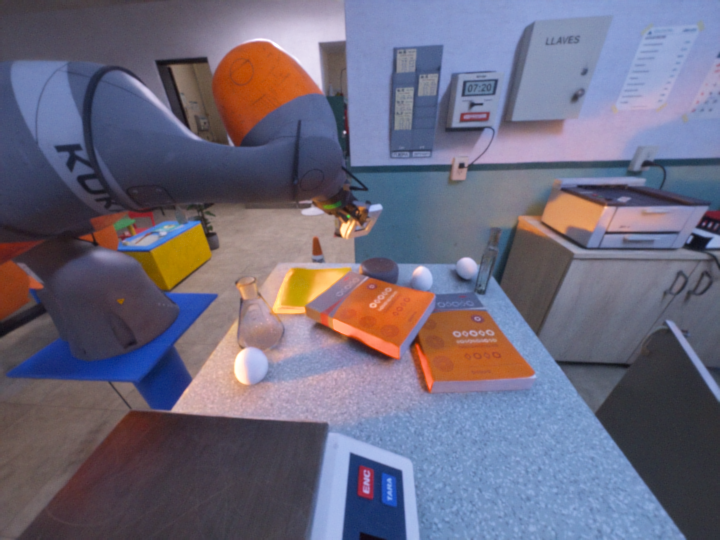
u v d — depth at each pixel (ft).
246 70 0.852
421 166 4.667
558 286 3.866
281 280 2.162
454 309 1.621
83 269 1.839
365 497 0.713
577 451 0.987
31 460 3.655
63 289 1.803
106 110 0.693
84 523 0.583
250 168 0.847
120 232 11.960
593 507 0.844
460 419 1.107
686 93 3.850
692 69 3.711
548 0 3.482
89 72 0.699
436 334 1.435
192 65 19.437
